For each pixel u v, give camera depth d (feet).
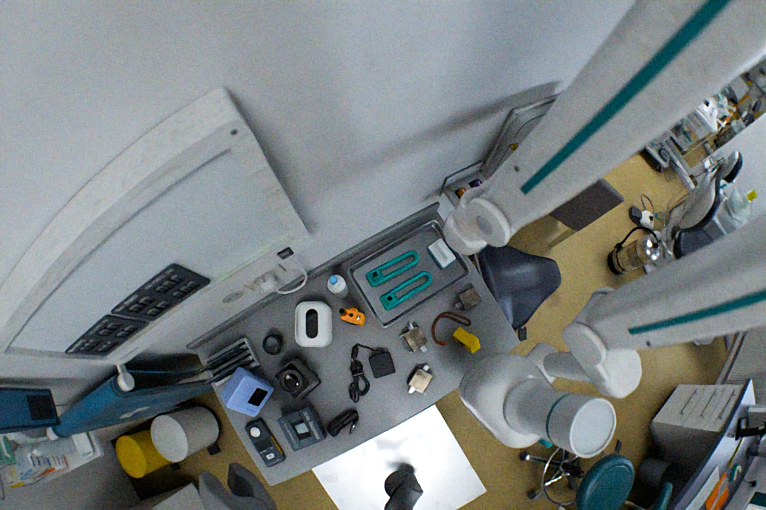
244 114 0.820
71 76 0.329
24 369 0.860
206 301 1.404
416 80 1.099
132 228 0.721
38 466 1.241
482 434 5.016
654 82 0.310
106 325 0.982
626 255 5.241
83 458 1.664
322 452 2.263
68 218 0.556
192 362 2.857
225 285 1.385
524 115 1.767
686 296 0.484
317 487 4.673
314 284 2.606
